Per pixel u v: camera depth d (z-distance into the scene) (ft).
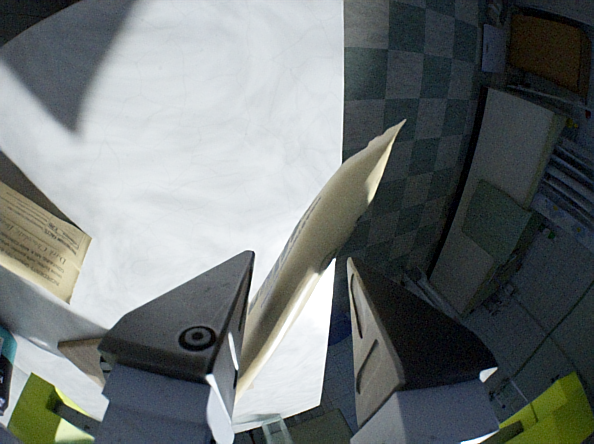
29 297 0.527
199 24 0.384
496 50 3.471
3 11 0.474
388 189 4.590
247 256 0.307
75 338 0.682
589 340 3.415
